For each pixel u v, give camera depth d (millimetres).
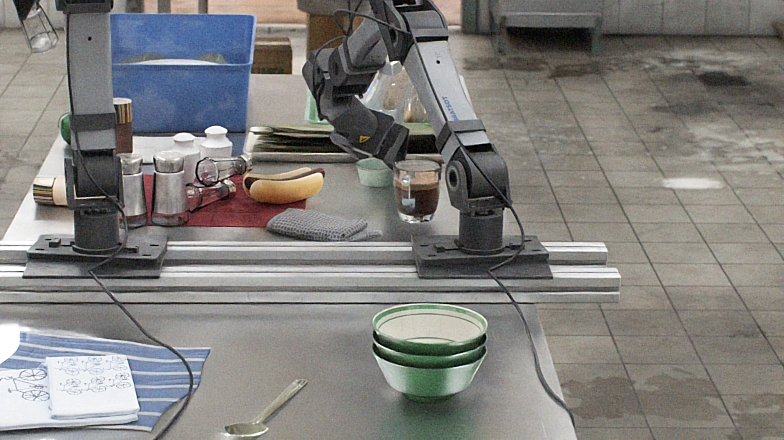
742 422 4387
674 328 4982
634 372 4676
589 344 4858
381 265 2793
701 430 4339
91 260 2688
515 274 2669
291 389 2359
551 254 2800
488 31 8693
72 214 3067
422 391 2308
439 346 2276
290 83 3994
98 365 2388
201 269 2685
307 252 2781
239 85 3552
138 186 2981
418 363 2287
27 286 2658
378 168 3295
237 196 3177
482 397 2356
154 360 2453
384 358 2323
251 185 3096
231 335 2549
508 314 2647
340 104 3109
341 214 3093
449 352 2287
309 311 2645
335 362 2461
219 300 2670
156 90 3547
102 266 2672
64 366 2375
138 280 2656
